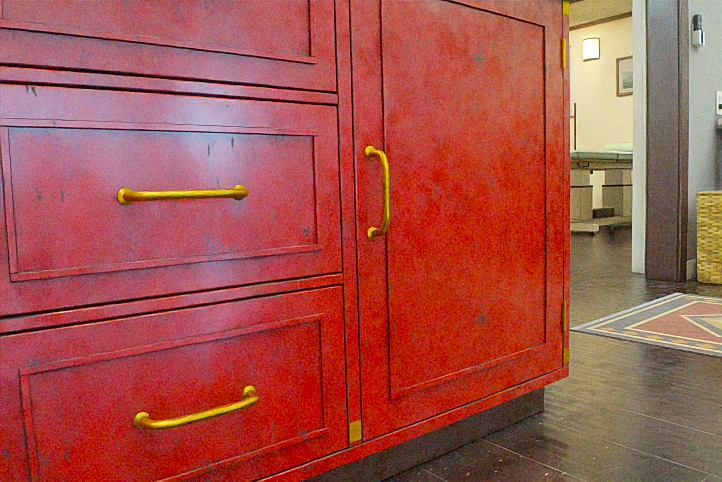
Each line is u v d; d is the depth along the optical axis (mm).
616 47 6294
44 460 550
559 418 1088
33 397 542
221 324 661
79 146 557
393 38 796
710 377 1275
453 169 884
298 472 737
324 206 740
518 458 933
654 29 2494
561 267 1079
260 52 668
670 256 2523
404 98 815
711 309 1938
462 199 900
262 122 679
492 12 920
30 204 533
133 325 599
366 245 786
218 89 643
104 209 575
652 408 1115
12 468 533
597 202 6635
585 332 1709
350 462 790
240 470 685
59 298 553
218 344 660
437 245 871
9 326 527
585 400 1174
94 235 570
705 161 2657
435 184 861
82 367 569
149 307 608
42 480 550
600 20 6395
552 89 1033
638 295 2245
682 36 2414
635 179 2774
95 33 556
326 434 761
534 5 989
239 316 674
